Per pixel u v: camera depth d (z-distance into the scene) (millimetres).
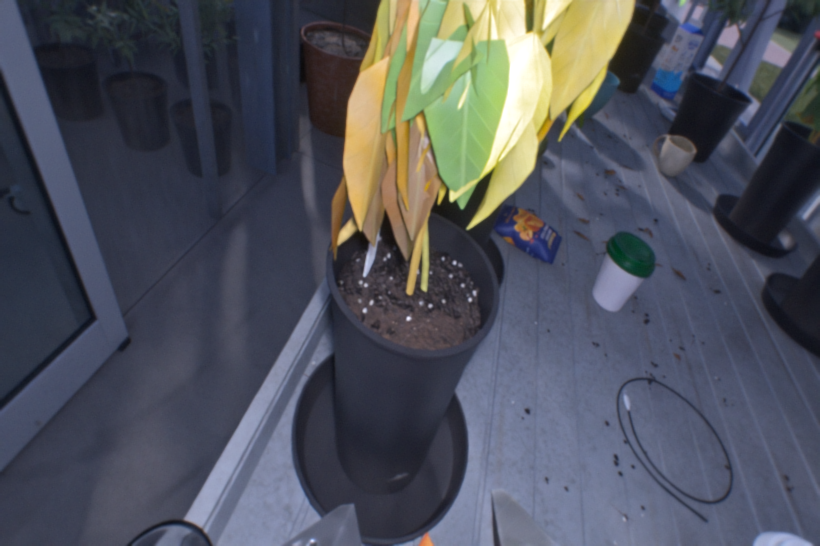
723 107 1282
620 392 638
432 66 190
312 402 506
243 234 1811
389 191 244
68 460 1102
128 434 1177
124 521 1043
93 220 1668
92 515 1036
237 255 1722
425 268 357
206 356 1390
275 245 1812
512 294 736
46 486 1053
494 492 114
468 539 451
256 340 1475
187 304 1508
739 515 548
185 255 1658
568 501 506
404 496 462
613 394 638
